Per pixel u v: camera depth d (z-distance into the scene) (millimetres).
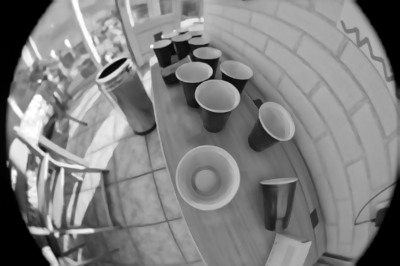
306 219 192
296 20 135
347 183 116
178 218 569
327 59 121
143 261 382
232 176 177
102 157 713
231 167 180
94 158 701
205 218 223
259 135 234
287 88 291
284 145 306
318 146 228
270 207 183
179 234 518
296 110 285
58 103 904
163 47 373
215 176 267
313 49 145
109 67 458
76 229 212
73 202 467
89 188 576
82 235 333
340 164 149
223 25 432
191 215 226
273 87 352
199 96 253
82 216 435
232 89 247
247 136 319
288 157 291
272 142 217
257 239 189
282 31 200
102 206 533
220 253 178
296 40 177
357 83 64
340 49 72
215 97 291
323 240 126
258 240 188
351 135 111
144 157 736
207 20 531
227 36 456
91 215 470
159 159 734
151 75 453
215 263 163
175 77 375
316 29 101
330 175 184
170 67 356
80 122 746
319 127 214
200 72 311
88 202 517
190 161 194
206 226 214
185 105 367
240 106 369
